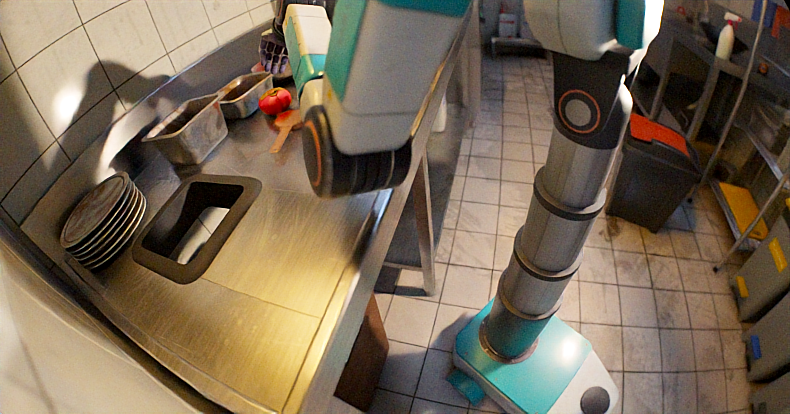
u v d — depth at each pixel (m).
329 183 0.276
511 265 0.591
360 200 0.428
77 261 0.455
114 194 0.456
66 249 0.384
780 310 0.495
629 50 0.221
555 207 0.406
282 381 0.270
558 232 0.433
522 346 0.747
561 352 0.803
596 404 0.656
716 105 1.322
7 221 0.314
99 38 0.450
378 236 0.376
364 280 0.348
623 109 0.277
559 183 0.392
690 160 0.884
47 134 0.390
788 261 0.494
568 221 0.408
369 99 0.218
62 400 0.066
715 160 1.136
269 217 0.435
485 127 2.040
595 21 0.186
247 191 0.474
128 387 0.161
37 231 0.380
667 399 0.724
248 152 0.579
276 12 0.414
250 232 0.420
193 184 0.536
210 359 0.292
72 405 0.070
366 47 0.180
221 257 0.396
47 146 0.396
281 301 0.335
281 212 0.438
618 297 1.072
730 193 0.996
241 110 0.673
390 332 1.183
